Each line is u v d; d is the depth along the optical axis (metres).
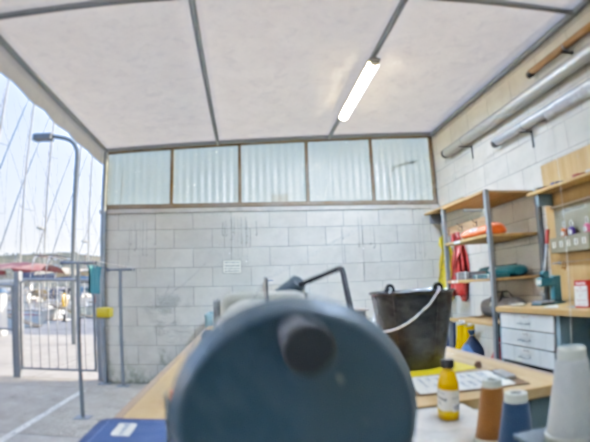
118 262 5.085
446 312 1.460
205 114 4.560
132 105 4.044
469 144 4.806
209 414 0.214
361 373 0.226
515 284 3.945
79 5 2.440
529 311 2.827
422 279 5.486
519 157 3.852
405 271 5.476
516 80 3.816
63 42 2.849
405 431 0.221
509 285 4.047
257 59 3.476
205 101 4.241
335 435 0.220
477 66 3.849
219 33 3.065
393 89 4.274
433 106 4.800
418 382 1.241
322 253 5.389
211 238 5.261
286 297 0.234
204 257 5.217
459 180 5.083
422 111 4.932
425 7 2.921
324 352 0.171
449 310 1.480
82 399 3.418
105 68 3.294
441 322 1.443
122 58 3.191
